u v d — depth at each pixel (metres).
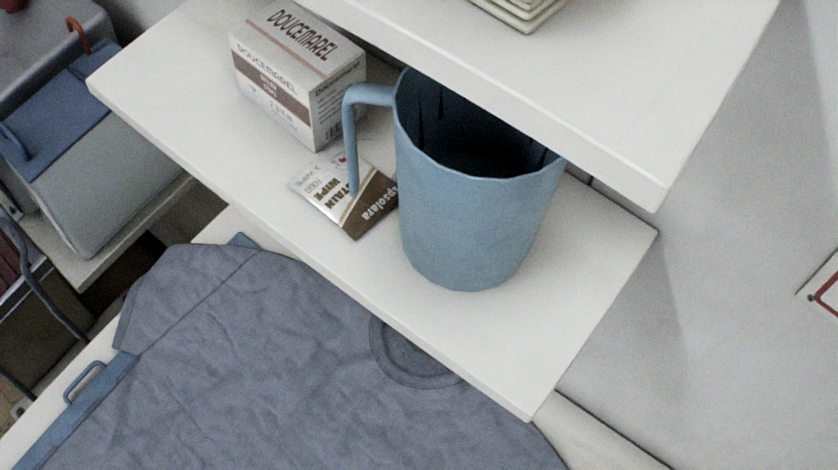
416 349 0.900
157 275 0.934
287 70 0.524
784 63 0.371
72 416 0.821
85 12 0.866
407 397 0.858
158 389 0.846
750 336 0.563
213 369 0.865
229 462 0.804
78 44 0.856
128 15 0.944
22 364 1.560
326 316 0.909
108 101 0.608
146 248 1.963
